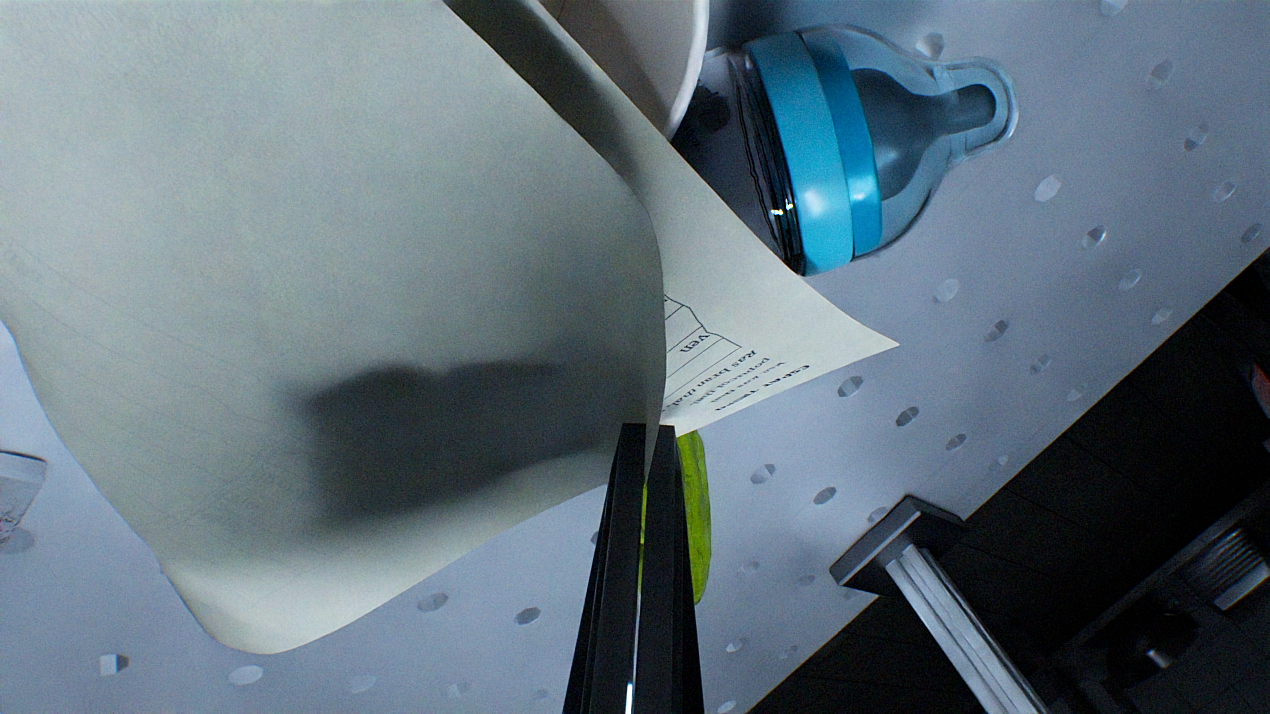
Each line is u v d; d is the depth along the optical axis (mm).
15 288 139
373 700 402
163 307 145
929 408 427
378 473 189
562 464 197
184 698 350
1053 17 299
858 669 2873
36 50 109
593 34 214
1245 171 404
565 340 177
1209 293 464
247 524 191
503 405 185
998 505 2493
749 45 229
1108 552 3098
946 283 380
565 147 148
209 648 337
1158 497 2951
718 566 445
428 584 364
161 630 320
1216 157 388
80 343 147
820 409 392
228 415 167
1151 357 2287
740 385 248
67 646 307
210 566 200
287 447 177
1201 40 335
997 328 414
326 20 117
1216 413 2691
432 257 156
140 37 110
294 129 128
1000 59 302
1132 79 334
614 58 208
